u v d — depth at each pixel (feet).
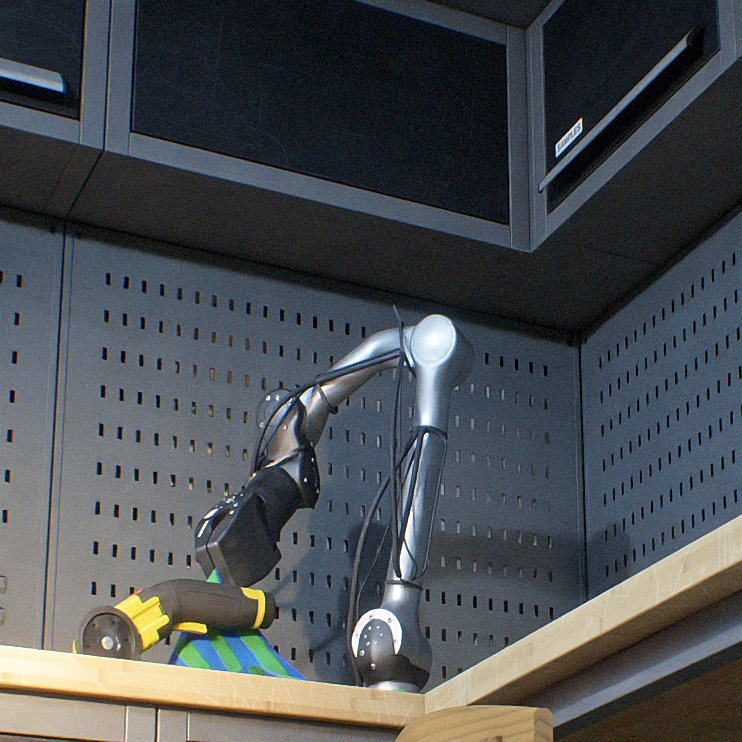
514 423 9.149
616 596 5.395
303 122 8.245
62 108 7.701
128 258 8.379
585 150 8.277
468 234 8.514
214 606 6.784
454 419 8.989
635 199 8.218
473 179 8.610
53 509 7.912
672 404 8.568
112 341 8.239
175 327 8.404
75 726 5.970
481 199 8.603
